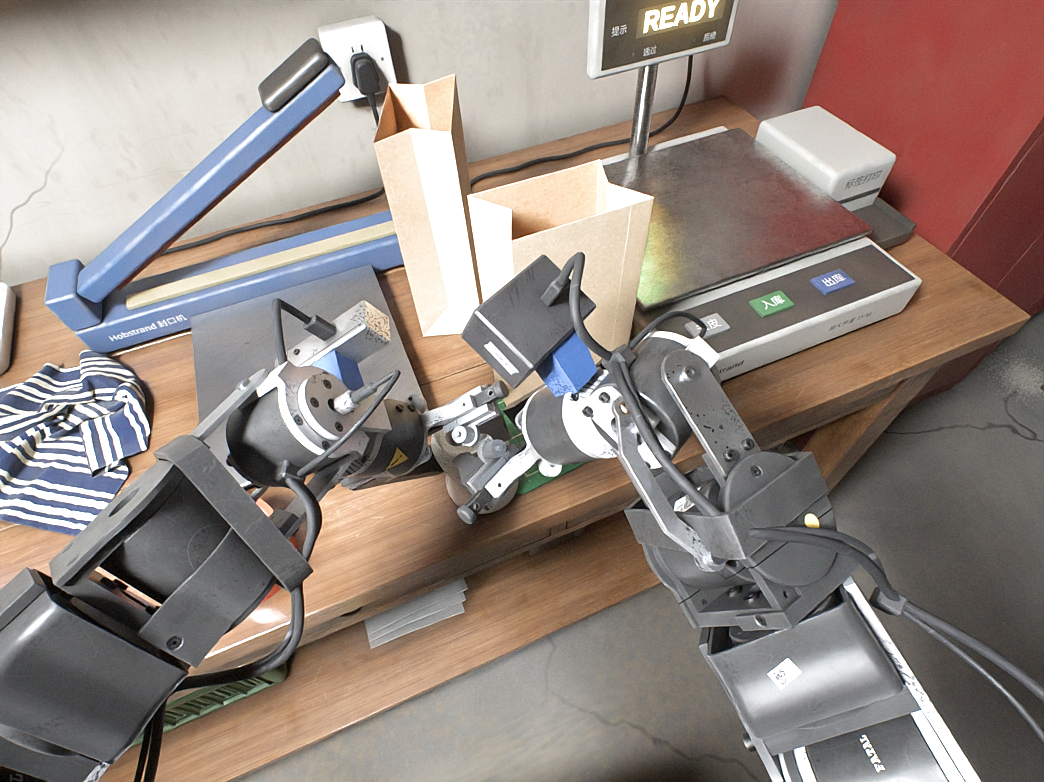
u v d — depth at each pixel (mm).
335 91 591
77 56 662
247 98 762
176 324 714
